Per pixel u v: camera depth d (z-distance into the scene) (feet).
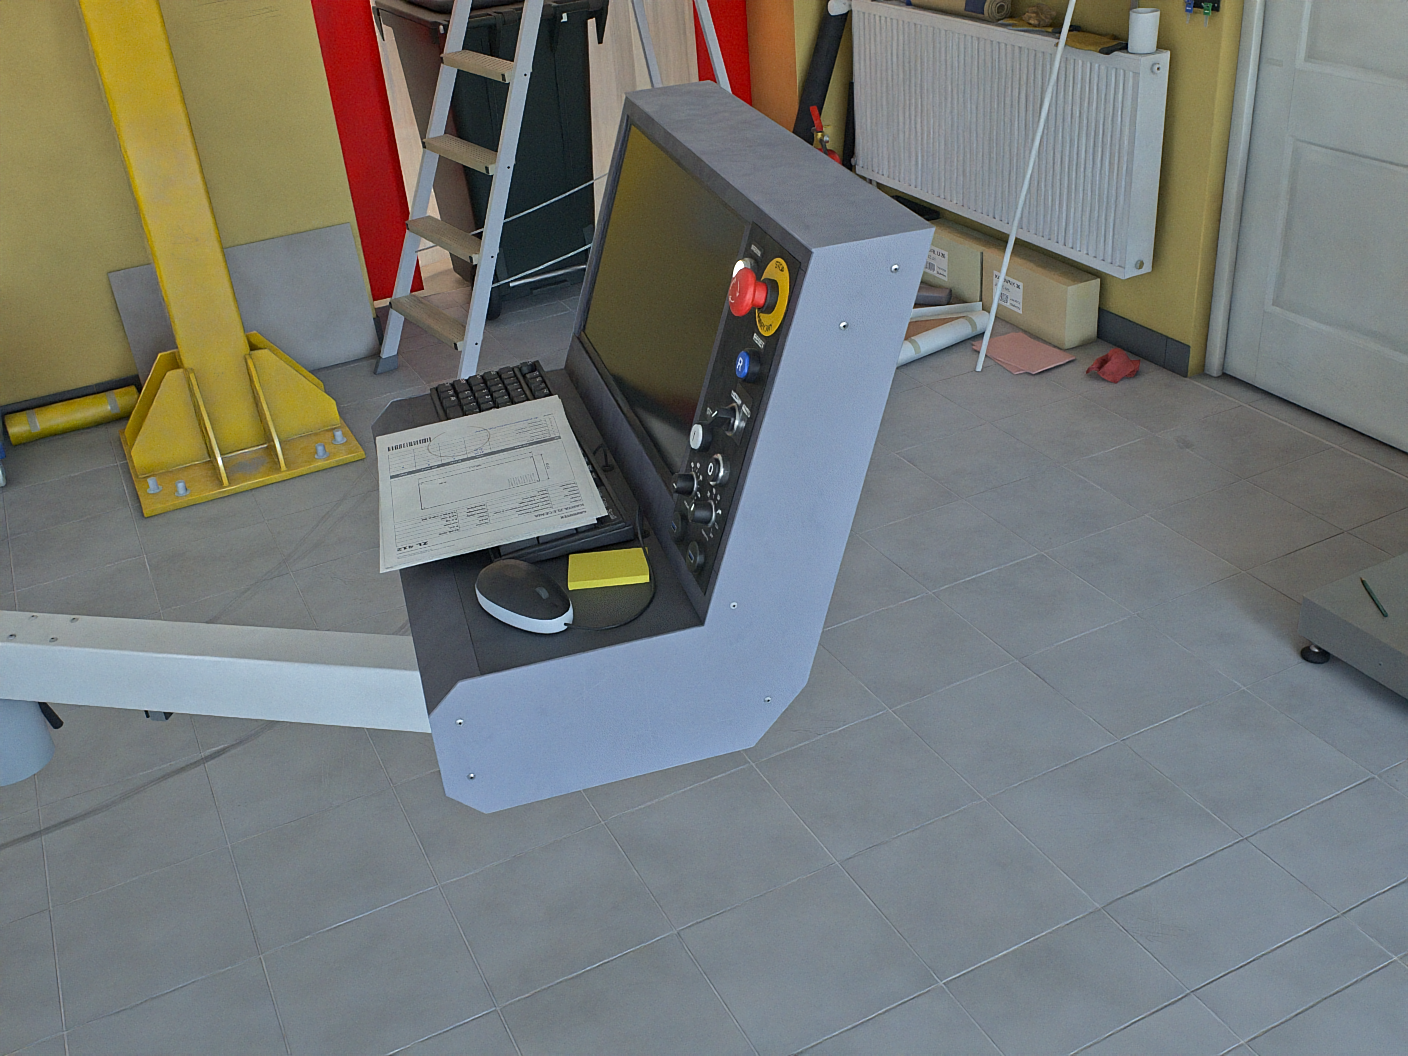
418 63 14.977
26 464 13.238
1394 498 10.711
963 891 7.504
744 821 8.122
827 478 3.865
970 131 14.096
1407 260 10.762
